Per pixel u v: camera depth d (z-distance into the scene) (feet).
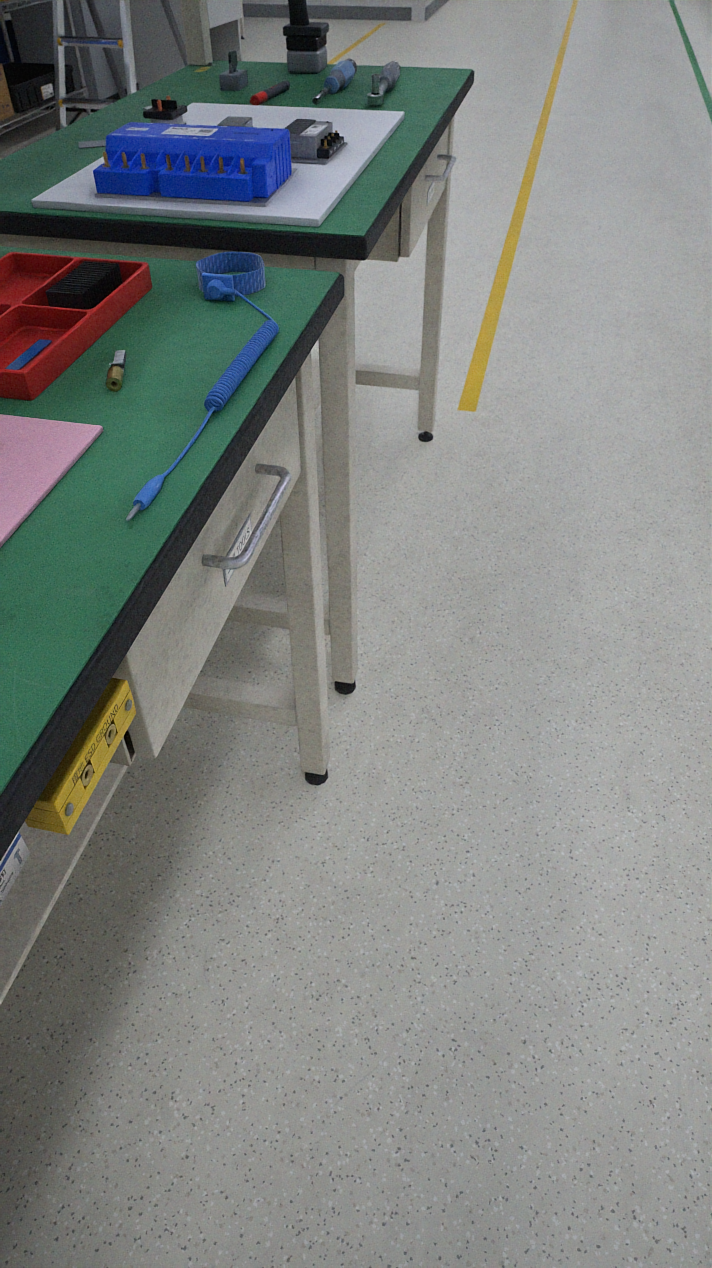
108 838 4.210
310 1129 3.242
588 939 3.799
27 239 3.430
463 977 3.675
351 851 4.143
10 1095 3.340
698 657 5.118
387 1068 3.403
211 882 4.025
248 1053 3.450
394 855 4.125
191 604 2.171
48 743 1.333
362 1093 3.335
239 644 5.235
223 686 4.167
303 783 4.449
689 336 8.488
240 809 4.331
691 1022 3.526
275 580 5.693
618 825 4.241
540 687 4.945
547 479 6.580
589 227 10.965
